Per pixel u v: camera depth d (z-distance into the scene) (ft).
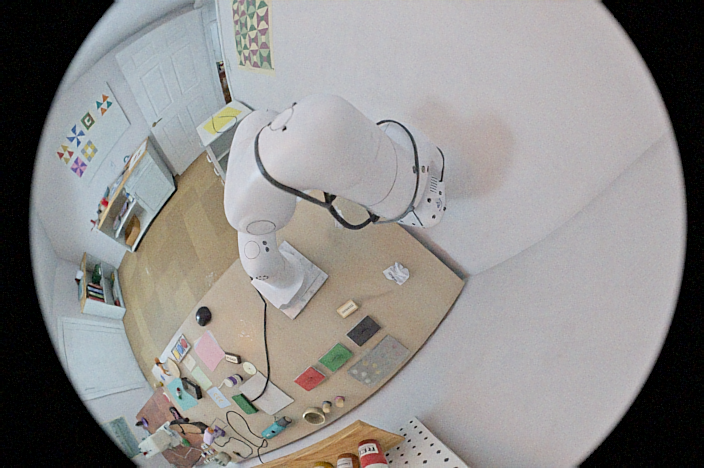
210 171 5.863
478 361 0.846
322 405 1.319
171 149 4.466
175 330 3.305
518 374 0.433
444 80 0.946
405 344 1.744
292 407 1.275
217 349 1.427
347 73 1.412
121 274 3.117
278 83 2.128
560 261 0.680
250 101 3.132
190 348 1.313
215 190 5.552
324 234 2.166
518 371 0.451
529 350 0.500
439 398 0.794
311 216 2.238
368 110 1.629
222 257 4.708
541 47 0.232
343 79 1.498
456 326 1.556
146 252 4.093
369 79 1.339
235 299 1.754
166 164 4.884
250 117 0.642
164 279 3.946
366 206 0.732
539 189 0.899
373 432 0.506
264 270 1.066
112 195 1.880
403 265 2.100
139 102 1.670
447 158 1.429
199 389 1.009
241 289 1.813
